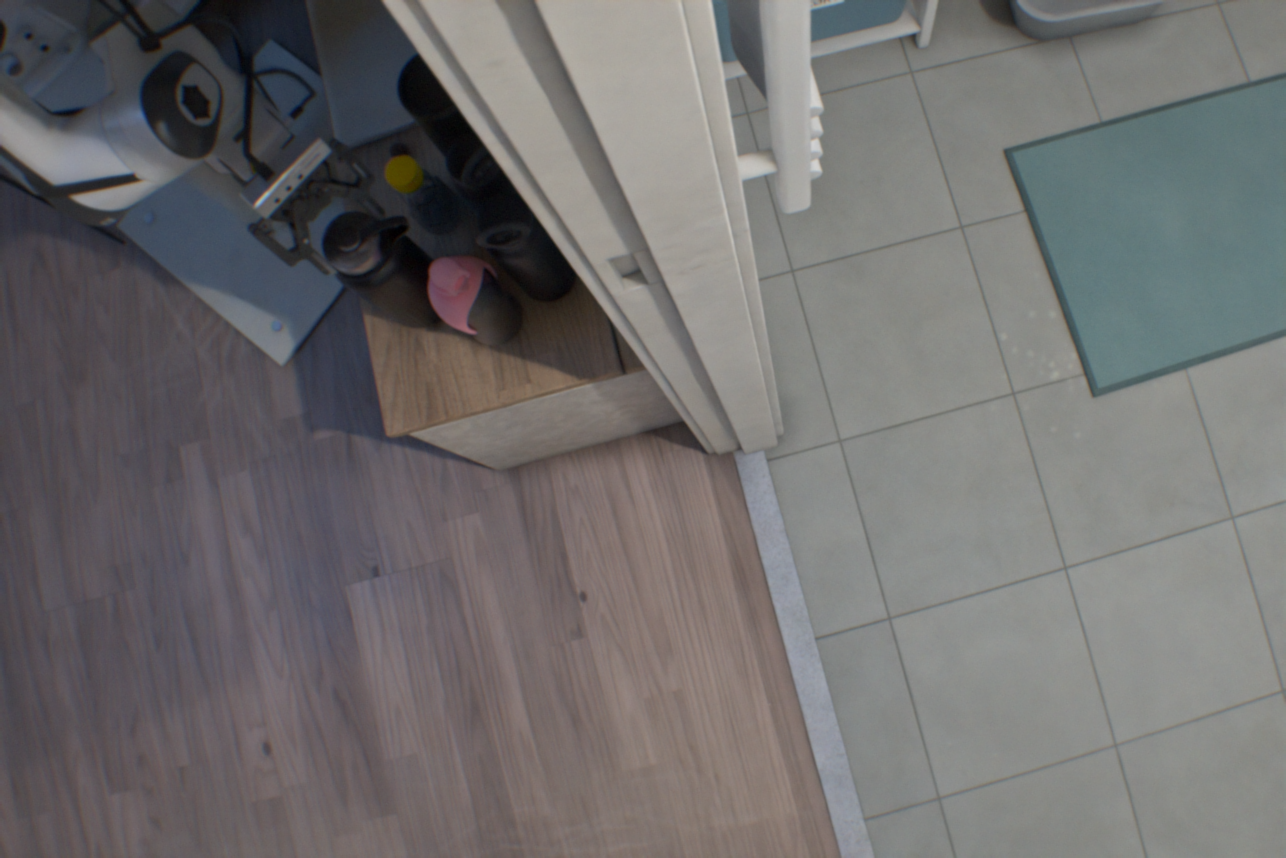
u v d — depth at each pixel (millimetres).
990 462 1804
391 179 1261
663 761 1736
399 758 1740
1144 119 1890
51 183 907
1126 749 1726
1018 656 1753
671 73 498
